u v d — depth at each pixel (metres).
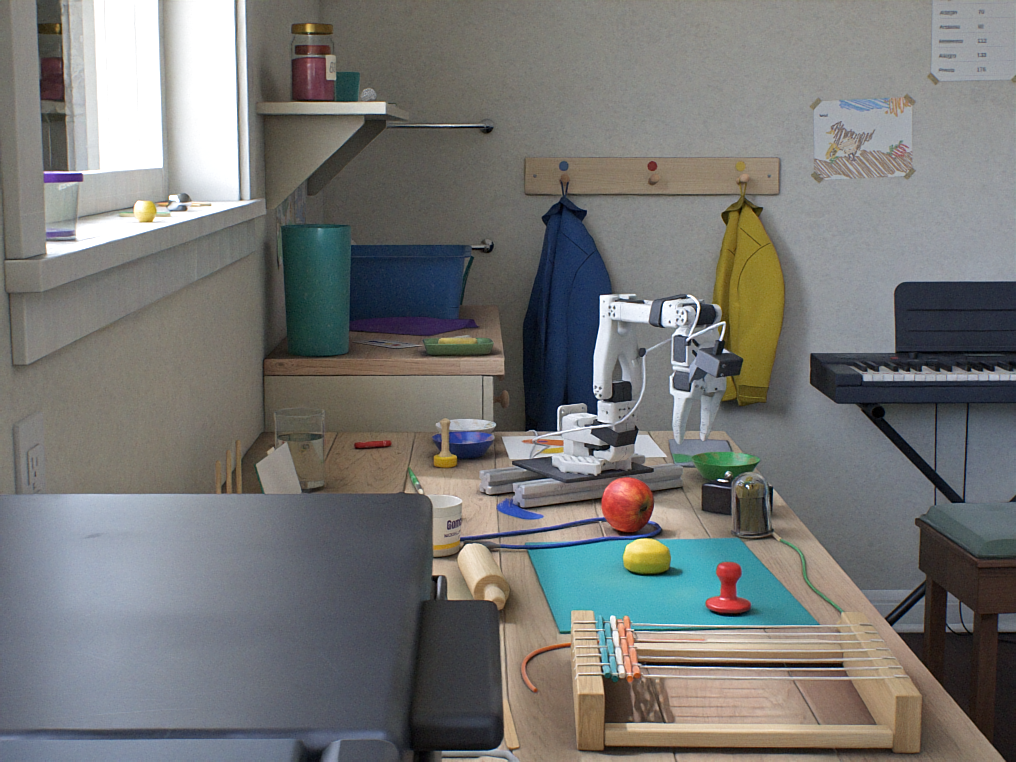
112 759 0.256
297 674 0.300
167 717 0.278
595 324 3.777
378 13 3.779
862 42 3.807
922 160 3.851
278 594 0.353
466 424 2.668
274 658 0.309
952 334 3.738
